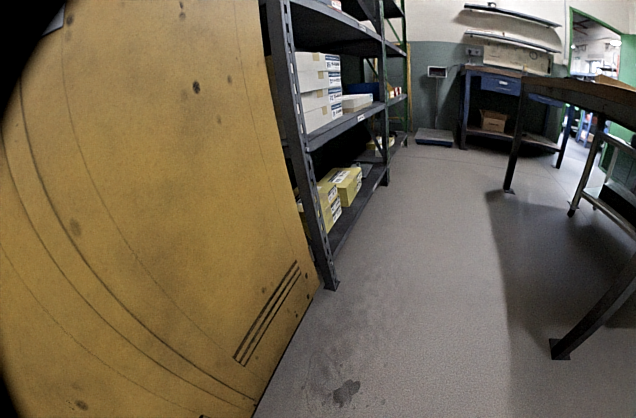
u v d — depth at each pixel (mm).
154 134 185
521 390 505
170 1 98
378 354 658
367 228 1149
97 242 136
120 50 82
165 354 231
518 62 1675
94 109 90
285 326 581
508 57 1683
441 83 2192
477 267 900
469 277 864
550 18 1124
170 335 247
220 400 340
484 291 804
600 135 745
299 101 447
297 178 564
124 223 172
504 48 1627
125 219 172
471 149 2127
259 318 469
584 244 947
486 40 1641
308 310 796
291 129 473
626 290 300
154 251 221
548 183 1530
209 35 193
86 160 102
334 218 929
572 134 3943
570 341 480
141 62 120
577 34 3895
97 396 102
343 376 608
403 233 1101
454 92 2218
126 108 132
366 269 936
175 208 247
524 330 655
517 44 1546
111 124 120
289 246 561
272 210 473
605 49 2805
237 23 226
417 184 1501
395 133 2009
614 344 507
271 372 523
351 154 1620
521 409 461
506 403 487
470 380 562
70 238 98
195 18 153
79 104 67
